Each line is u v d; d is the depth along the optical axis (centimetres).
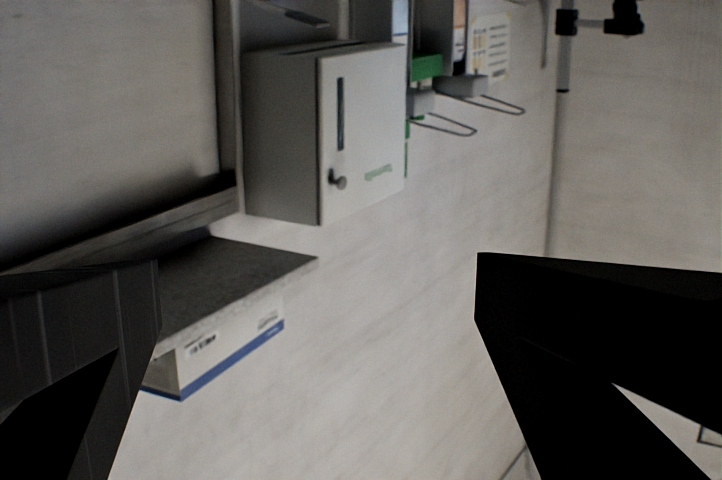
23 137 99.6
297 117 132.7
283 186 138.6
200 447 145.2
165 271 121.0
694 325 5.7
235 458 155.7
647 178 285.2
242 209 143.3
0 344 6.2
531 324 9.0
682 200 281.3
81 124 107.7
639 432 8.2
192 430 142.3
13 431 8.0
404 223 200.6
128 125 115.5
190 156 128.7
